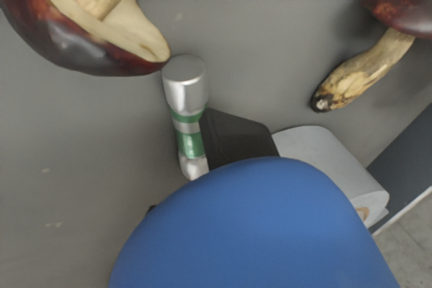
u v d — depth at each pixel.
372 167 0.266
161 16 0.090
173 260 0.053
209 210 0.055
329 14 0.119
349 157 0.166
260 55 0.118
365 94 0.177
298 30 0.118
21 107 0.090
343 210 0.055
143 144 0.124
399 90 0.193
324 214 0.051
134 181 0.138
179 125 0.109
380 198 0.167
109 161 0.122
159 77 0.105
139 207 0.155
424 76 0.195
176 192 0.064
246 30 0.107
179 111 0.103
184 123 0.107
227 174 0.059
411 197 0.244
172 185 0.154
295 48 0.124
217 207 0.054
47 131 0.100
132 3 0.073
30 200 0.118
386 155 0.257
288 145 0.156
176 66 0.097
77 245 0.154
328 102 0.145
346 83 0.135
